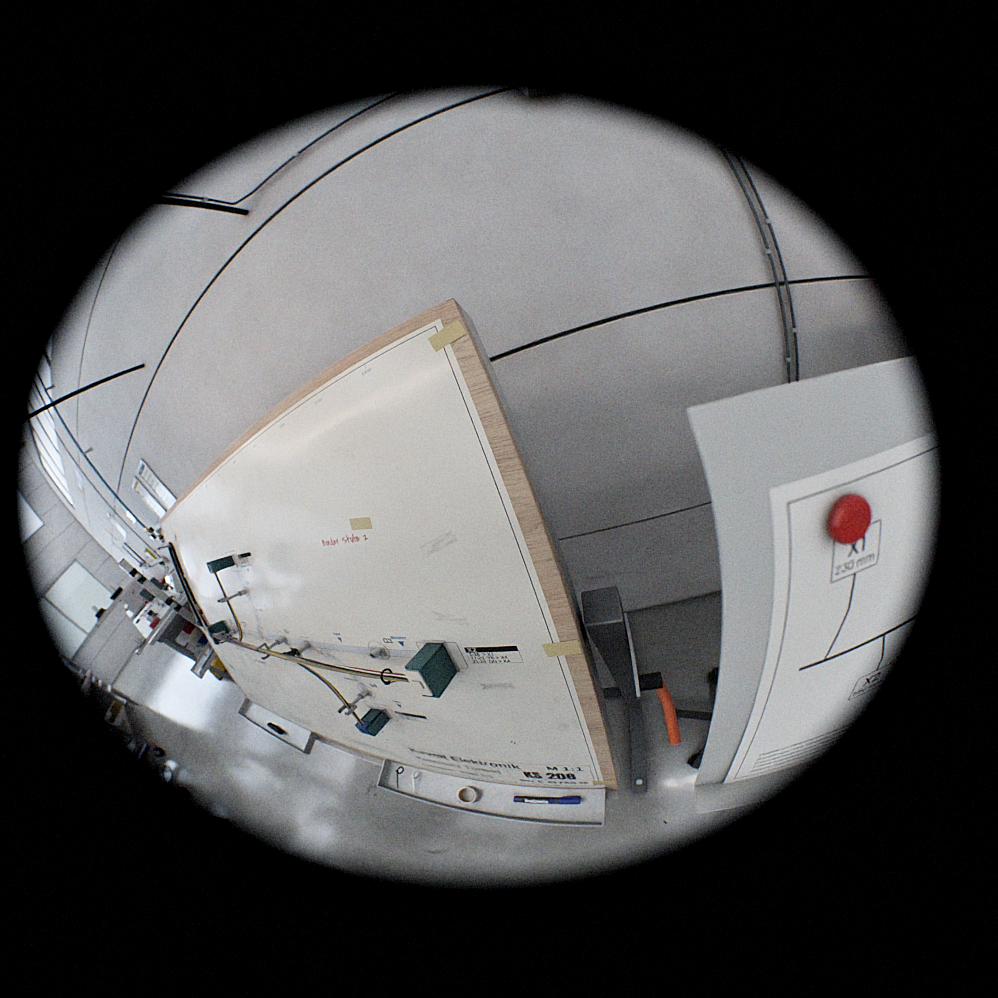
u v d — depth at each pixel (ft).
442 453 1.074
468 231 1.315
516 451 0.986
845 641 0.228
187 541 2.252
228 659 2.550
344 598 1.390
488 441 1.010
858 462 0.210
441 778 1.468
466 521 1.081
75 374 2.120
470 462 1.042
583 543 2.935
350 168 0.977
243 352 1.968
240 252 1.358
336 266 1.500
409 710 1.412
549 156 0.886
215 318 1.741
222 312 1.708
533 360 1.845
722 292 1.305
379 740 1.646
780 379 1.517
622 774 1.897
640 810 1.402
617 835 1.211
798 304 1.106
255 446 1.490
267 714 2.453
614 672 1.489
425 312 1.015
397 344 1.074
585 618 1.079
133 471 3.510
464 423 1.029
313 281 1.572
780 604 0.283
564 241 1.290
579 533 2.846
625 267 1.331
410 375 1.073
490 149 0.888
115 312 1.536
